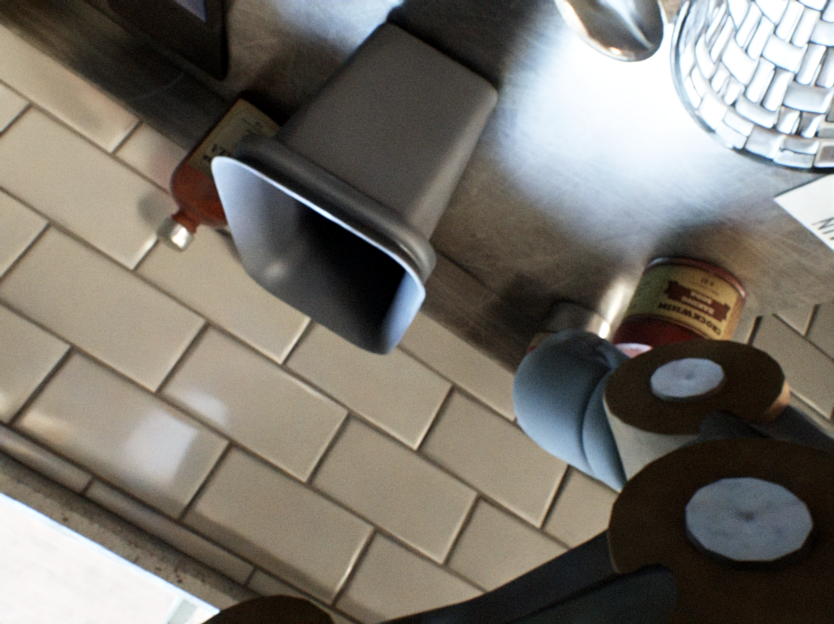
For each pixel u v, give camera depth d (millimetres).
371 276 481
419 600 531
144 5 468
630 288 463
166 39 494
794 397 715
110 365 486
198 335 512
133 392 487
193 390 501
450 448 565
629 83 302
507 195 441
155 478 480
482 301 586
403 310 356
